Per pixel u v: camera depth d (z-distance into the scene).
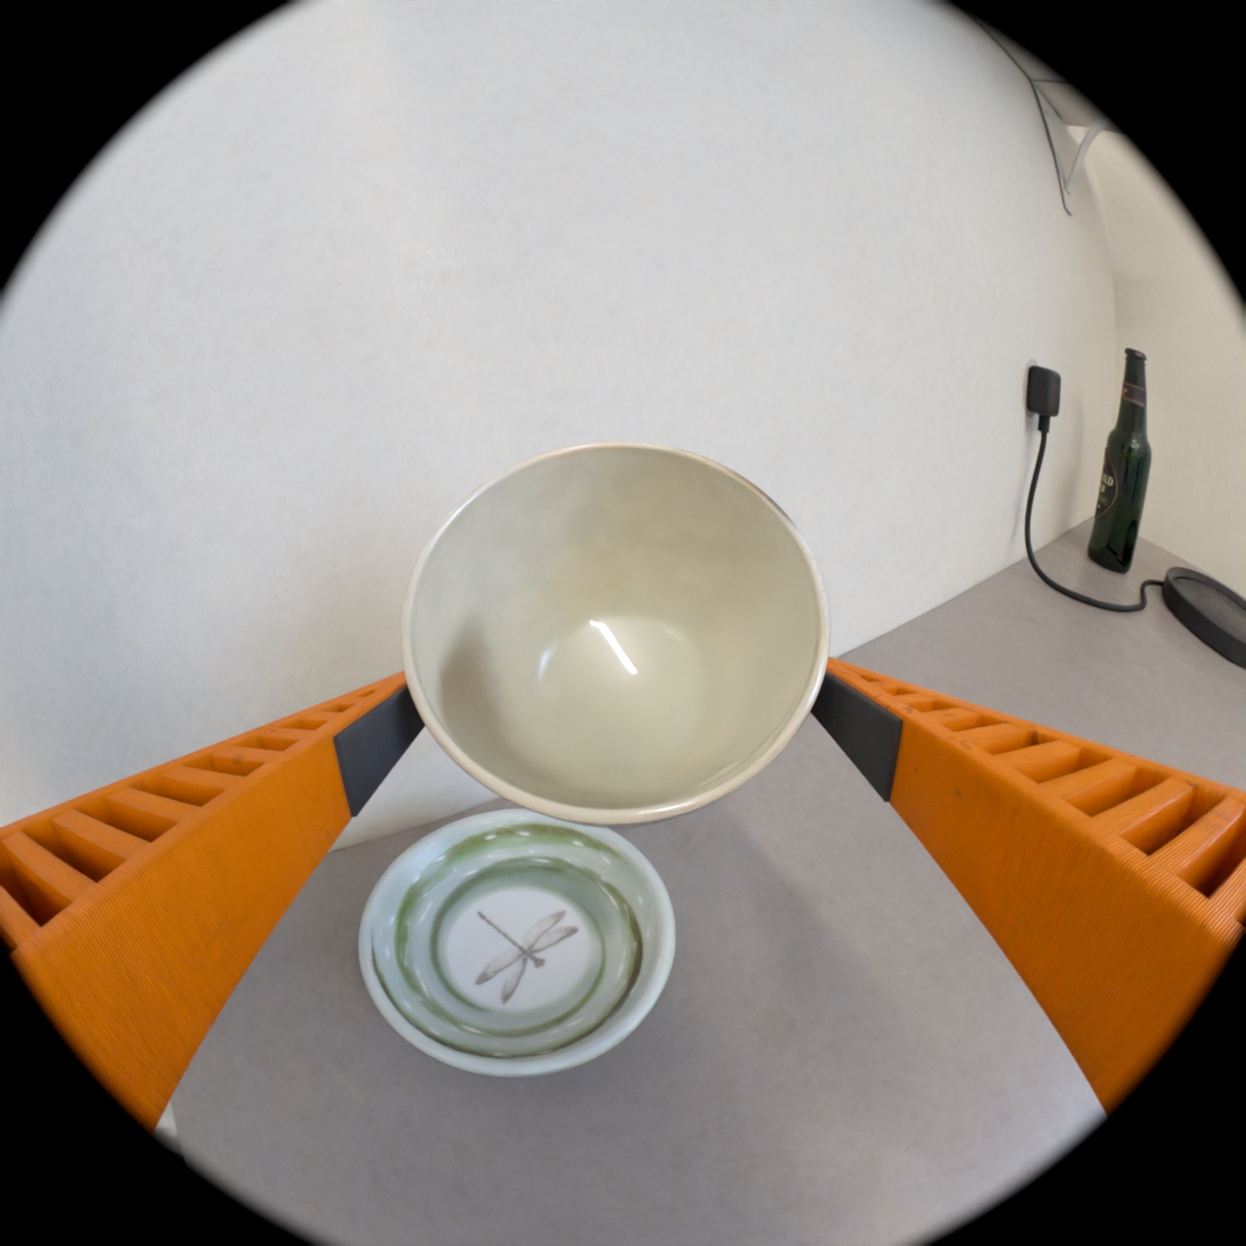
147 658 0.121
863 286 0.193
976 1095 0.076
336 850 0.185
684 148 0.133
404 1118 0.089
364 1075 0.100
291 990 0.122
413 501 0.150
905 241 0.193
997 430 0.296
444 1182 0.071
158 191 0.064
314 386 0.122
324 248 0.104
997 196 0.210
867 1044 0.106
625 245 0.144
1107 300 0.374
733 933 0.150
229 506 0.122
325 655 0.155
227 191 0.079
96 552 0.101
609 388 0.165
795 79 0.129
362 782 0.065
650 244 0.147
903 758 0.060
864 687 0.074
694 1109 0.097
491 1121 0.093
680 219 0.147
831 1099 0.092
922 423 0.249
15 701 0.090
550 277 0.139
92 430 0.087
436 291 0.126
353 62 0.072
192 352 0.098
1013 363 0.280
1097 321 0.364
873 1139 0.076
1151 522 0.468
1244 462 0.272
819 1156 0.076
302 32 0.053
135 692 0.122
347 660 0.160
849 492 0.240
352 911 0.157
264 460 0.123
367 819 0.187
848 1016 0.116
